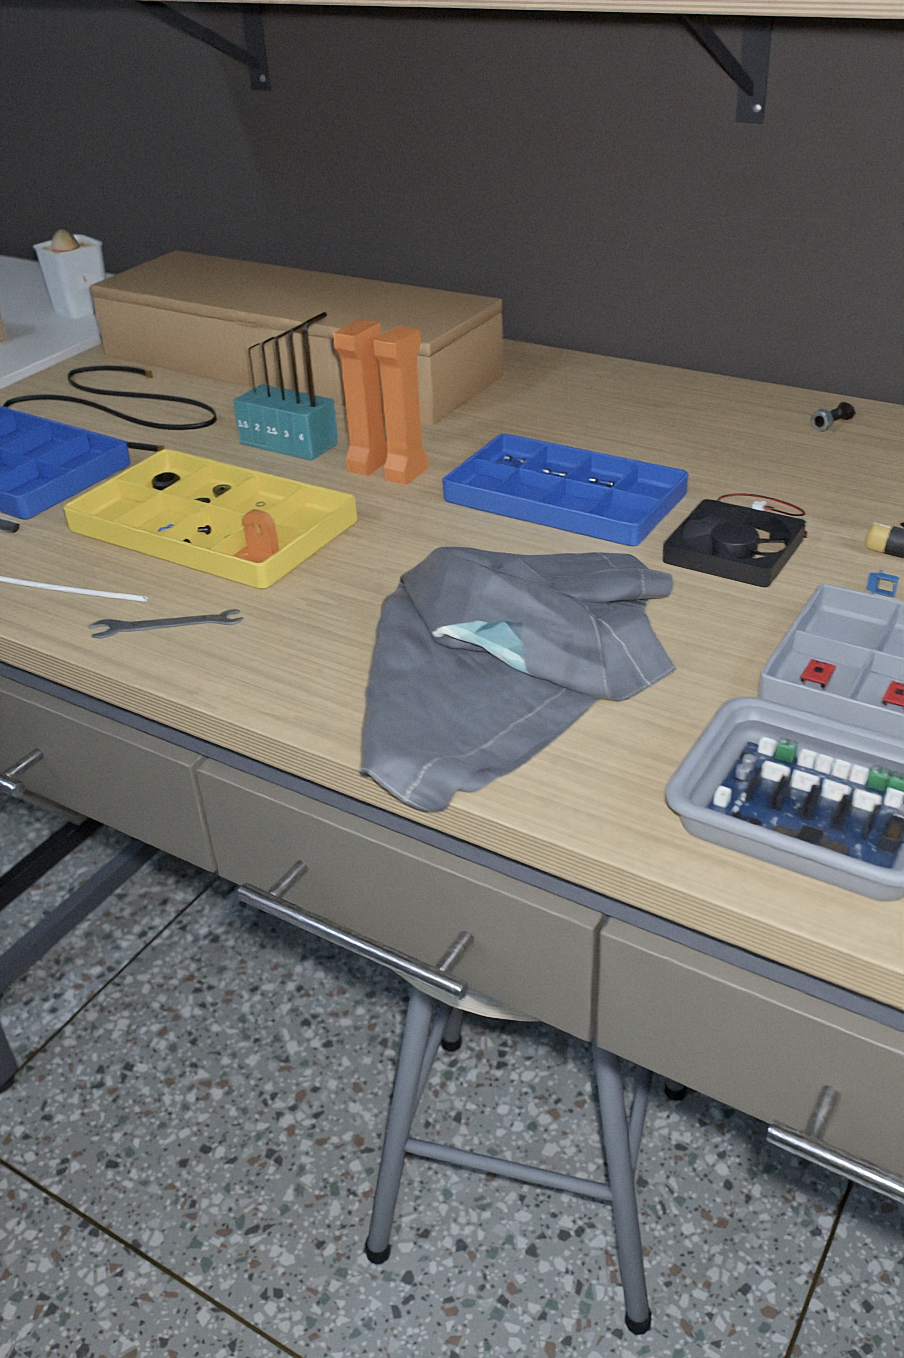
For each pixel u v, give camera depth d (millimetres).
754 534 866
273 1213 1284
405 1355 1159
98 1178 1327
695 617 808
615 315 1189
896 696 704
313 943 1592
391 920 779
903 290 1034
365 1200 1291
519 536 910
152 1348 1175
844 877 593
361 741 715
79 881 1708
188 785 824
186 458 1008
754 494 945
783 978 631
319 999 1516
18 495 958
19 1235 1277
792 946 584
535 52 1095
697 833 630
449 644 777
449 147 1189
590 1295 1197
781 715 681
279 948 1588
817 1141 612
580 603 768
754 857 619
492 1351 1158
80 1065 1451
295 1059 1443
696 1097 1375
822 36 966
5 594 875
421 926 764
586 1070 1412
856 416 1058
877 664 736
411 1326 1181
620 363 1186
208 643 810
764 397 1101
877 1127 637
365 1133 1357
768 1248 1228
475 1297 1201
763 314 1110
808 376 1118
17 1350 1180
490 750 699
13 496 958
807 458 995
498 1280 1214
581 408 1100
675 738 704
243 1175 1322
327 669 778
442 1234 1256
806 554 868
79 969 1575
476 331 1106
